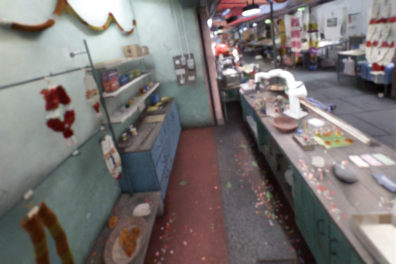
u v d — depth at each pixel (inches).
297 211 50.63
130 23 105.26
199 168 86.51
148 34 113.86
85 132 55.28
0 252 30.86
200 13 107.48
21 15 41.20
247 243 52.27
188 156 97.11
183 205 68.41
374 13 44.87
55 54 48.84
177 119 117.75
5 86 30.47
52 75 40.01
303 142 52.50
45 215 31.81
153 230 61.11
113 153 55.62
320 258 41.17
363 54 140.77
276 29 451.46
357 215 30.86
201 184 76.74
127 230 52.89
